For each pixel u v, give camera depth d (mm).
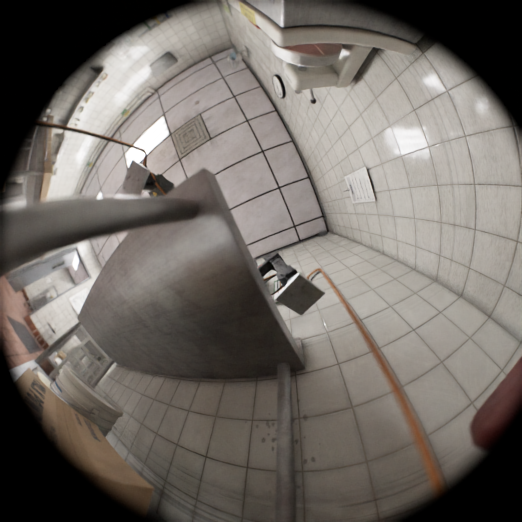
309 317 640
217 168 1636
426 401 139
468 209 178
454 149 128
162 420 288
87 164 1036
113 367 691
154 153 1434
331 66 194
